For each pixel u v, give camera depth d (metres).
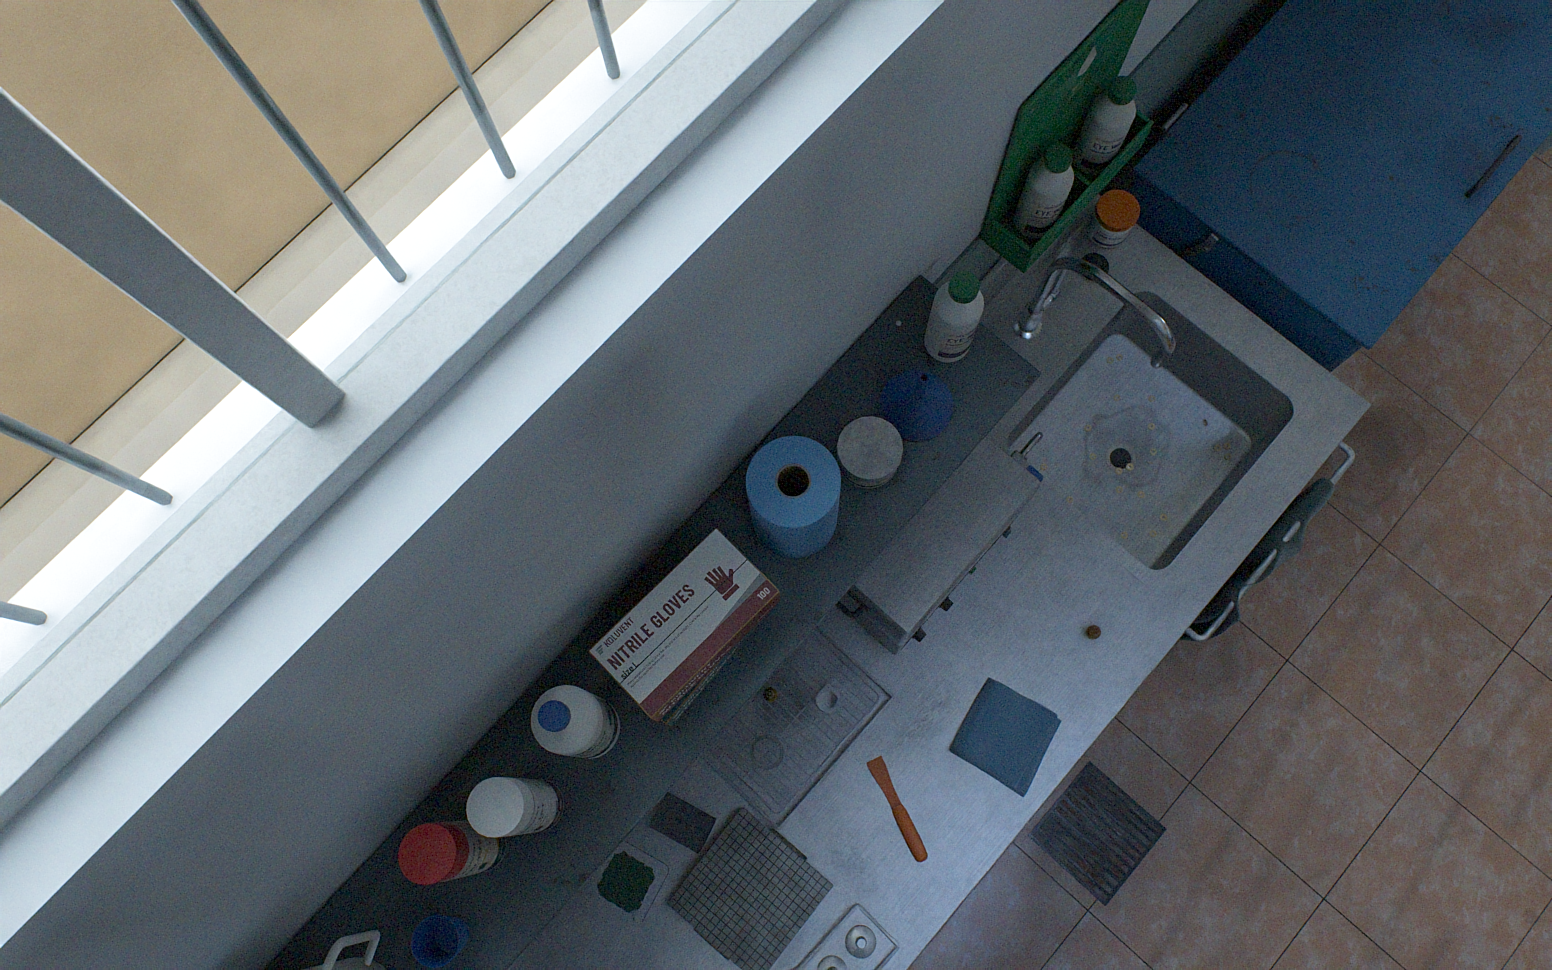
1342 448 2.224
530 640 1.405
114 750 0.891
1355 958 2.746
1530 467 3.035
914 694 2.067
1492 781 2.841
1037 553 2.126
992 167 1.603
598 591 1.498
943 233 1.641
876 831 2.010
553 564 1.272
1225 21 2.272
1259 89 2.270
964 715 2.056
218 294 0.723
